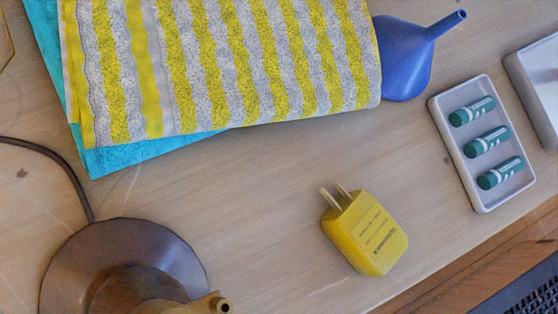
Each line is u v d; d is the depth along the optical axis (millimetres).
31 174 351
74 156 355
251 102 320
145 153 336
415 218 356
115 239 325
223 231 348
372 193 359
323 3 339
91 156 329
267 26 332
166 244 327
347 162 363
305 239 349
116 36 326
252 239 348
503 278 1111
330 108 329
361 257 322
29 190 348
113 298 239
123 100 316
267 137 364
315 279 344
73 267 319
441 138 371
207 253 345
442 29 314
